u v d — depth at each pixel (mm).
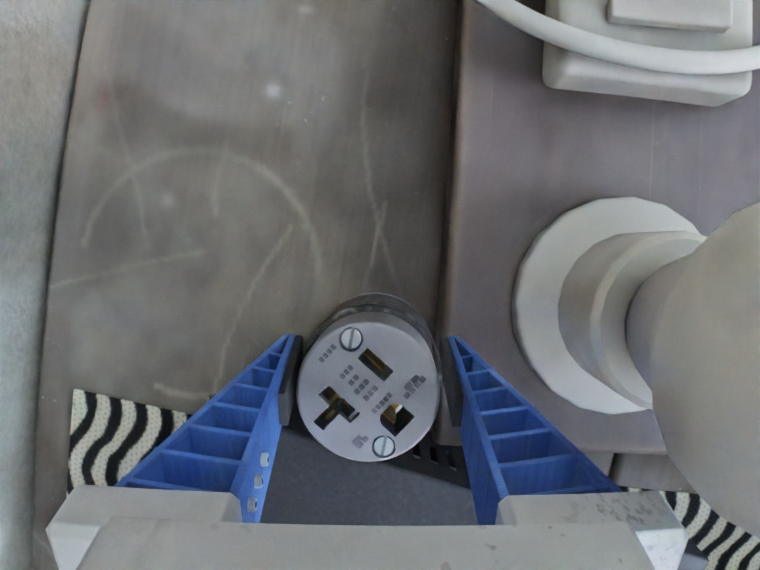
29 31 172
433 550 63
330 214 200
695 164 174
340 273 202
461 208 177
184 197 201
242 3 194
